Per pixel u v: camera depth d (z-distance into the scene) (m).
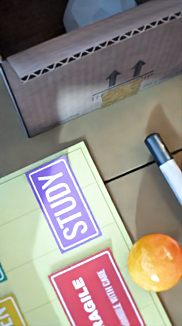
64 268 0.549
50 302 0.546
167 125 0.593
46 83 0.444
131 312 0.545
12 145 0.584
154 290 0.514
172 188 0.567
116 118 0.593
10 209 0.565
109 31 0.296
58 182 0.572
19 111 0.484
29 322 0.541
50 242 0.559
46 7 0.616
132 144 0.587
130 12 0.349
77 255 0.557
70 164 0.577
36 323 0.541
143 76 0.545
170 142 0.589
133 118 0.594
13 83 0.412
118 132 0.590
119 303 0.546
